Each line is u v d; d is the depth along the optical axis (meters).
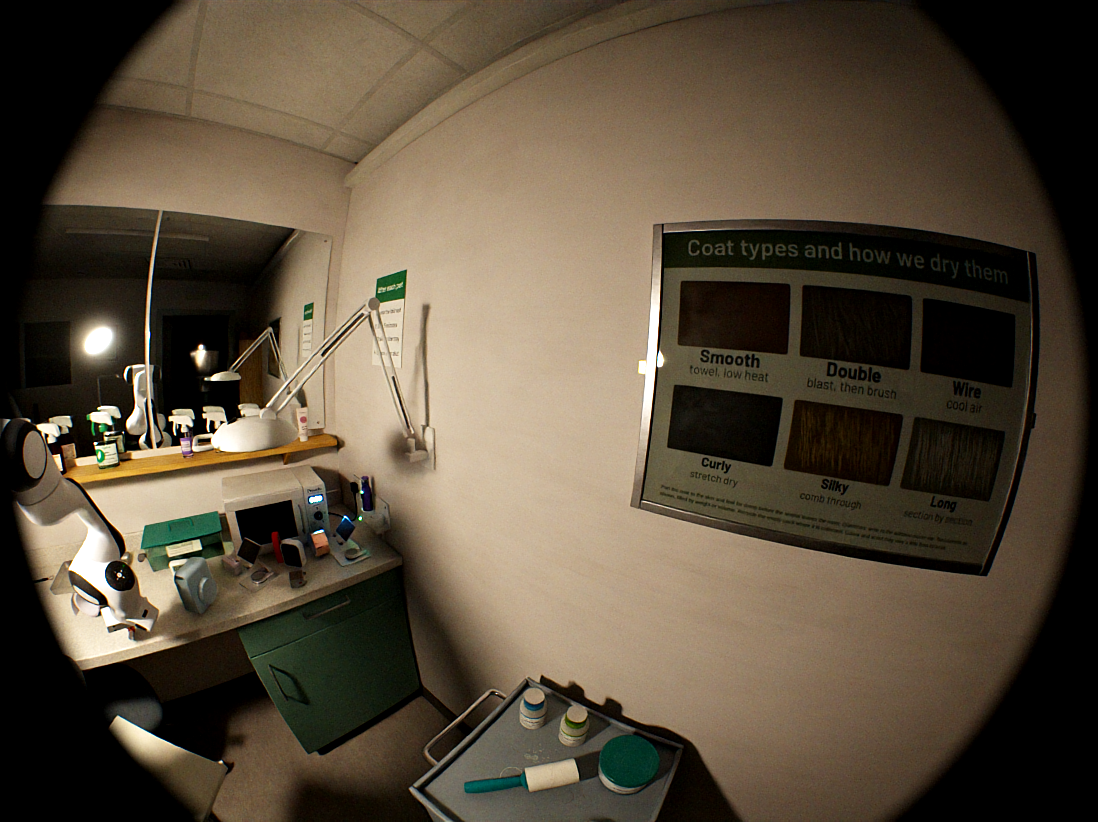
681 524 0.513
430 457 0.879
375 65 0.631
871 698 0.290
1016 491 0.180
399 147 0.930
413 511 0.986
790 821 0.309
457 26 0.535
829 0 0.220
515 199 0.665
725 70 0.379
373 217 1.061
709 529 0.485
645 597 0.554
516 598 0.750
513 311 0.687
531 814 0.341
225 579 0.688
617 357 0.562
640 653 0.562
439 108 0.745
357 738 0.883
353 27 0.469
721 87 0.392
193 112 0.527
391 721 1.020
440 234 0.820
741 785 0.406
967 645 0.198
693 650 0.498
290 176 0.965
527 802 0.366
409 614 1.118
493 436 0.746
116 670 0.312
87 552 0.248
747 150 0.394
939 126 0.195
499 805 0.355
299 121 0.801
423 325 0.878
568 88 0.561
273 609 0.671
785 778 0.351
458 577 0.882
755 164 0.392
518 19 0.524
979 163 0.169
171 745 0.189
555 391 0.641
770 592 0.424
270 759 0.619
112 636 0.284
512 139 0.659
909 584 0.288
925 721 0.207
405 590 1.103
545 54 0.547
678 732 0.508
